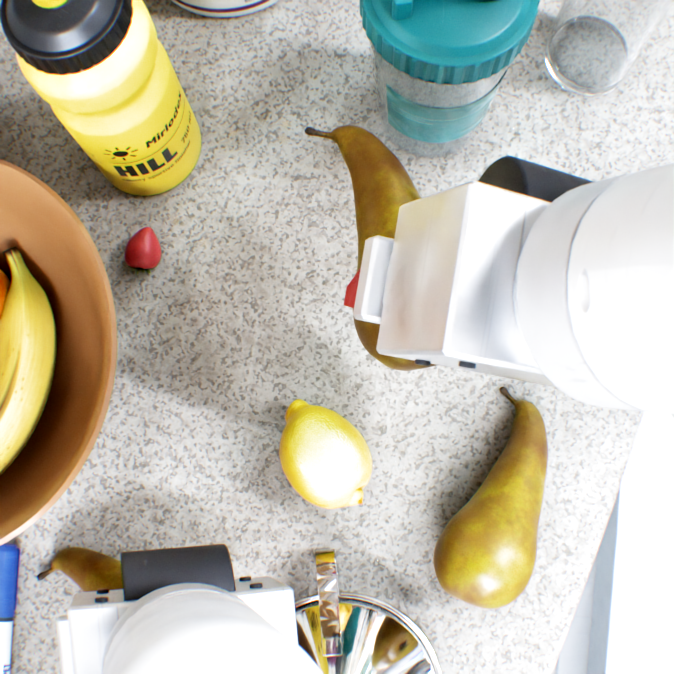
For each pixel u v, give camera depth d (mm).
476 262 297
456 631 557
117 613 383
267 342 585
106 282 504
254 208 598
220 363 584
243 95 611
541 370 306
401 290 335
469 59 439
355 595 558
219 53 616
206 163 604
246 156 604
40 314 541
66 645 436
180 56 616
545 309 269
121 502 571
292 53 615
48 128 609
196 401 580
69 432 537
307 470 525
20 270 551
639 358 235
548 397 578
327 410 546
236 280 591
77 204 601
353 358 583
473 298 296
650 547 1206
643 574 1201
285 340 585
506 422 576
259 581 438
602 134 604
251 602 399
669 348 221
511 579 505
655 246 221
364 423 577
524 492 525
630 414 575
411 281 328
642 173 253
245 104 610
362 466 531
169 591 355
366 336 436
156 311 589
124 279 593
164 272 593
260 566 564
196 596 330
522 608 558
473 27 436
